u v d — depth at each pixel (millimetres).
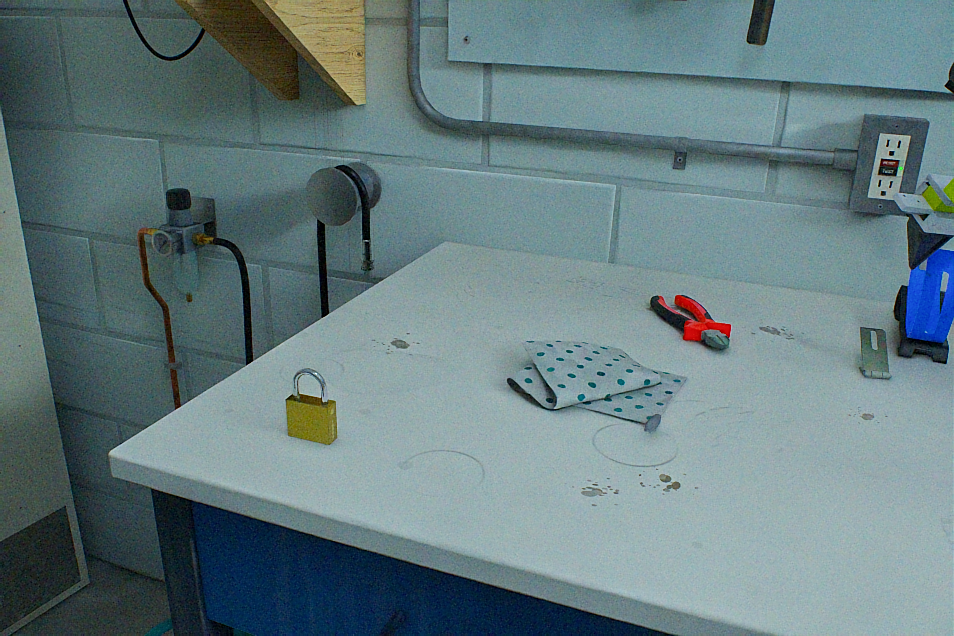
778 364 840
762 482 626
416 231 1263
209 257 1436
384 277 1313
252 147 1324
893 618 485
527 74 1117
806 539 558
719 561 534
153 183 1424
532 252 1204
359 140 1246
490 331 903
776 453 668
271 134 1299
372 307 963
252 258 1401
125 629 1664
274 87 1195
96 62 1379
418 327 908
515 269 1119
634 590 505
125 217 1475
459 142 1187
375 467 631
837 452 672
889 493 615
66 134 1460
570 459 651
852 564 533
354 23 1148
